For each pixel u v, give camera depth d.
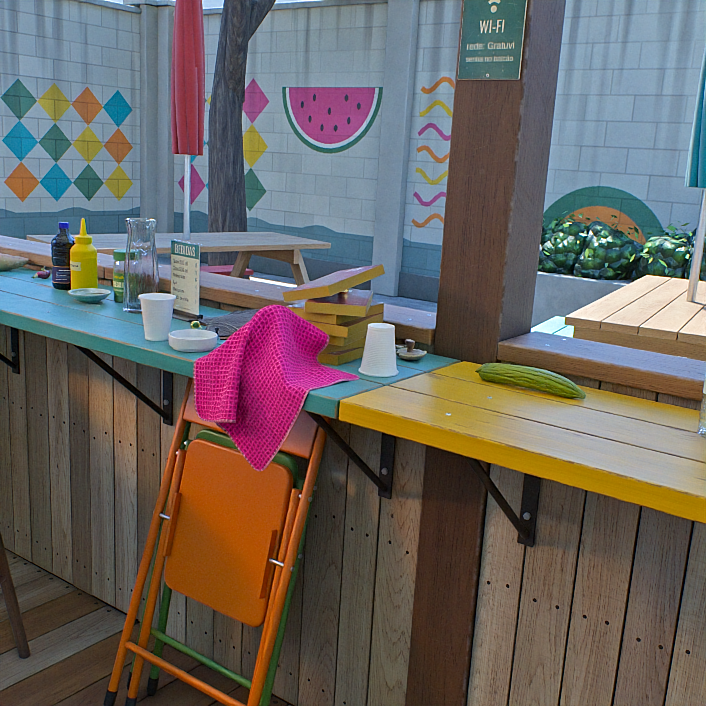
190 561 1.949
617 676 1.556
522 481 1.598
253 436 1.433
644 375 1.409
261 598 1.815
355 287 8.583
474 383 1.454
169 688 2.123
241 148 7.102
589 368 1.464
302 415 1.818
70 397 2.428
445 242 1.604
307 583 1.978
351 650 1.927
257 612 1.831
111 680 1.985
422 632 1.782
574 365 1.479
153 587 1.996
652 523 1.460
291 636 2.037
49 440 2.526
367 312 1.602
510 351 1.549
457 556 1.699
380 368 1.461
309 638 2.002
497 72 1.485
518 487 1.605
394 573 1.818
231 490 1.897
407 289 8.213
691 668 1.459
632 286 4.261
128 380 2.256
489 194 1.534
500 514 1.637
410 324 1.675
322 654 1.984
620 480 1.060
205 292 2.001
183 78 4.909
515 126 1.484
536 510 1.582
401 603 1.819
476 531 1.663
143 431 2.252
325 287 1.501
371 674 1.903
